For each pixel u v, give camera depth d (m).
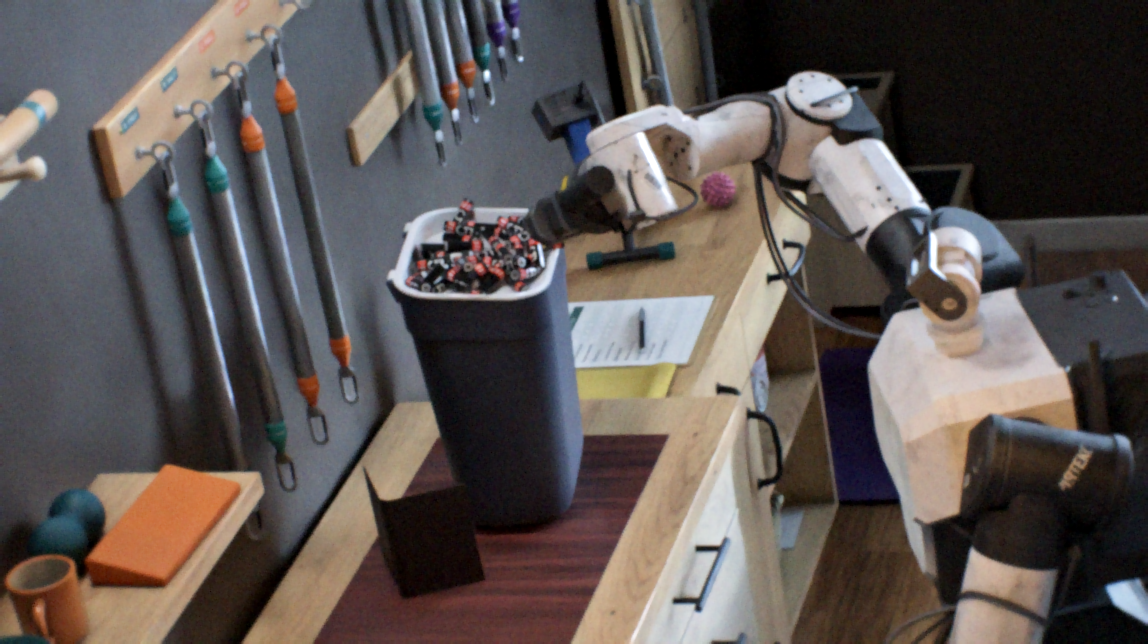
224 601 3.645
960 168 6.212
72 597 2.979
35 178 3.026
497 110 4.674
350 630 3.632
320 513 3.944
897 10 6.136
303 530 3.888
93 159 3.342
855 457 5.601
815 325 6.137
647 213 3.304
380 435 4.095
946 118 6.220
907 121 6.247
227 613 3.653
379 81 4.193
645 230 4.768
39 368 3.206
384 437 4.088
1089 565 3.124
